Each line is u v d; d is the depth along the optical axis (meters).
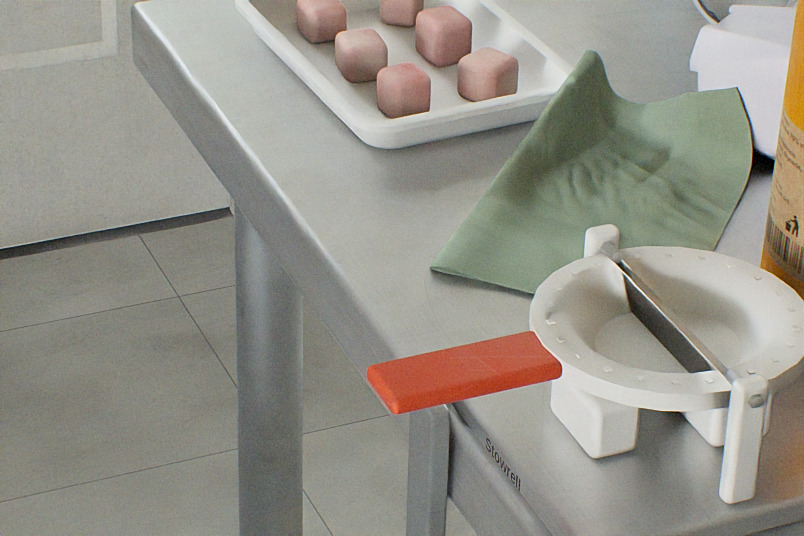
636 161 1.150
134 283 2.687
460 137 1.172
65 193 2.719
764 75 1.124
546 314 0.920
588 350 0.899
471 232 1.081
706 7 1.282
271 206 1.128
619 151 1.158
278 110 1.192
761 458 0.922
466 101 1.197
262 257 1.328
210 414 2.467
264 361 1.366
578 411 0.918
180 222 2.804
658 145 1.164
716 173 1.141
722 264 0.956
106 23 2.638
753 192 1.130
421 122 1.141
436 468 0.957
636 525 0.884
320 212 1.104
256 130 1.173
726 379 0.882
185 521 2.309
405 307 1.034
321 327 2.616
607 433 0.911
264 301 1.344
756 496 0.901
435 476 0.959
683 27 1.287
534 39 1.220
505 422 0.939
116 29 2.638
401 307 1.034
